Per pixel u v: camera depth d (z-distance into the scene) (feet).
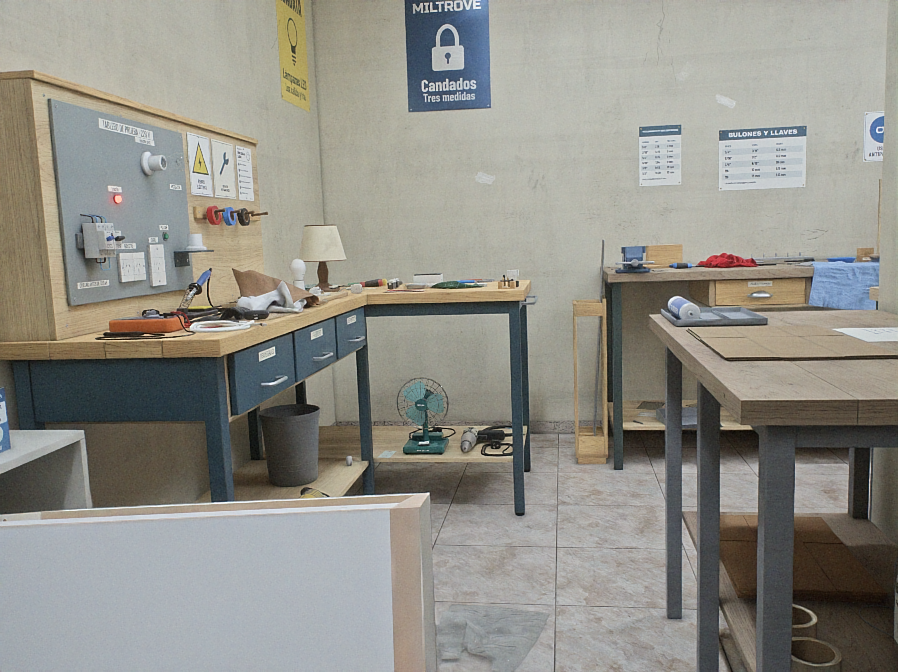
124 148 6.724
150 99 8.180
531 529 9.472
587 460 12.071
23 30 6.256
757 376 3.944
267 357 6.507
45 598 1.303
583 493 10.714
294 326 7.139
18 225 5.756
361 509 1.365
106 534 1.324
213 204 8.499
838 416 3.370
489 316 13.892
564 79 13.189
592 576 8.112
